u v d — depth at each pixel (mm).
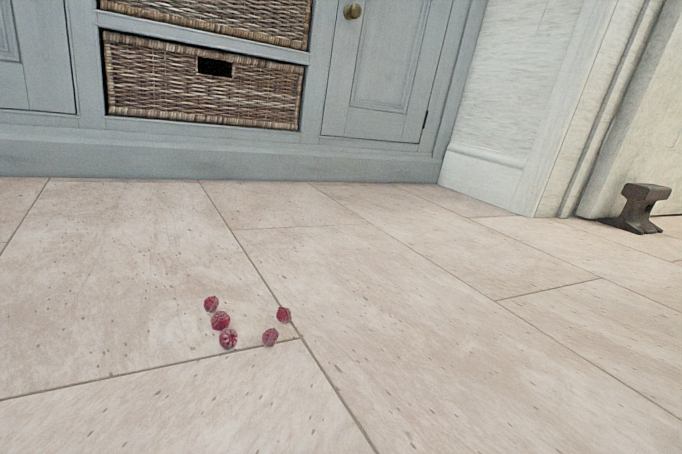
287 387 302
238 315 386
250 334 359
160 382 289
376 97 1030
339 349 356
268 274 479
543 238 804
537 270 621
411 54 1024
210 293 418
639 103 896
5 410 249
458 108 1158
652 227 995
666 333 475
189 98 818
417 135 1139
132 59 744
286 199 818
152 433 247
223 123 871
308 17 858
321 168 1012
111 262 453
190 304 393
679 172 1148
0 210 554
